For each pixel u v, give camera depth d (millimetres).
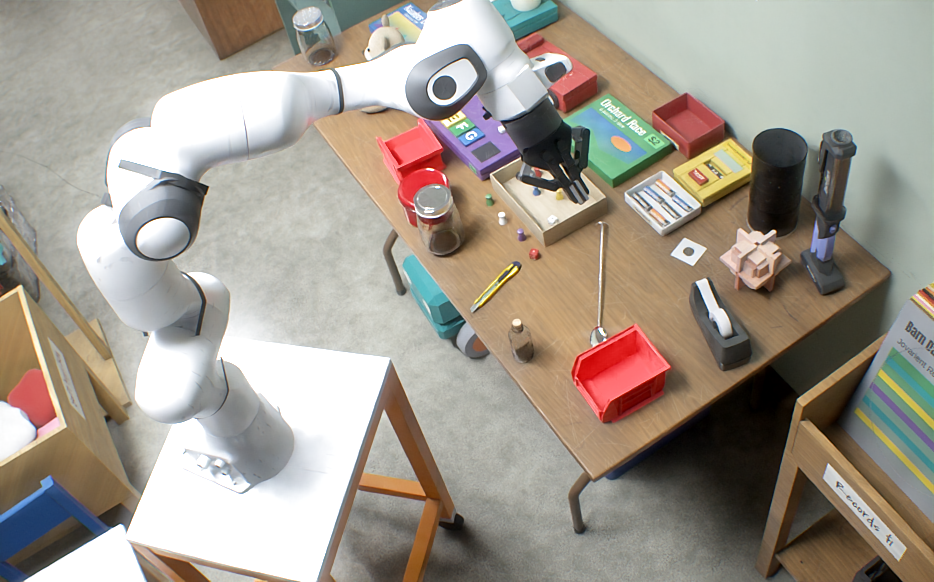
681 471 2342
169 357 1360
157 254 1142
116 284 1224
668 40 1985
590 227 1870
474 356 2622
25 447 1948
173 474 1692
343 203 3101
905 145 1477
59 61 3968
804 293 1693
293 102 1155
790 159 1723
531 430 2486
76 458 2042
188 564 1777
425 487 2143
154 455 2629
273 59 3655
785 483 1749
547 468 2412
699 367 1640
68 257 3184
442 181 1917
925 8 1270
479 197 1968
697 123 1992
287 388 1767
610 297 1761
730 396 2444
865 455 1629
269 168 3268
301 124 1178
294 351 1817
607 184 1932
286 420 1725
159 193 1110
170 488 1675
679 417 1588
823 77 1582
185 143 1113
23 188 3468
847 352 1987
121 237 1191
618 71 2136
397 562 2322
